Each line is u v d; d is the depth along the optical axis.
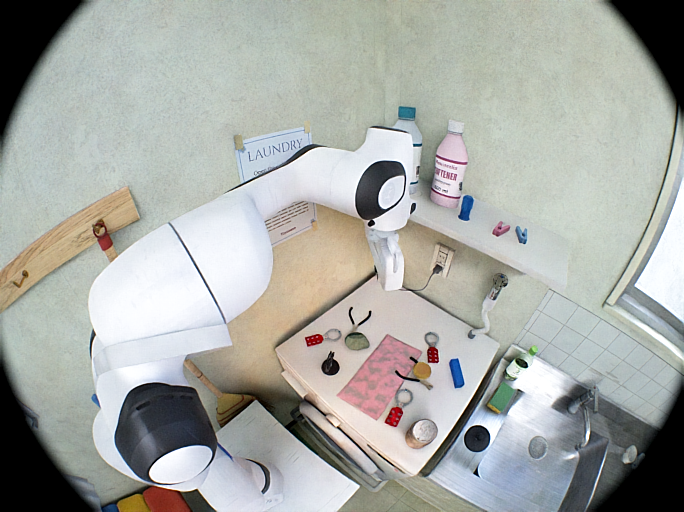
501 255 0.444
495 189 0.604
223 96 0.391
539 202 0.519
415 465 0.459
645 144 0.220
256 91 0.435
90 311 0.114
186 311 0.153
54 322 0.246
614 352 0.415
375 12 0.510
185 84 0.324
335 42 0.493
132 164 0.318
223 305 0.179
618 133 0.274
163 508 0.444
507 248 0.456
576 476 0.362
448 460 0.513
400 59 0.603
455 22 0.427
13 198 0.126
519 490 0.440
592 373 0.491
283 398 1.052
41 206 0.188
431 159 0.712
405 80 0.634
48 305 0.231
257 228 0.210
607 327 0.432
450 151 0.520
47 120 0.143
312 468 0.557
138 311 0.129
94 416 0.337
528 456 0.545
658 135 0.177
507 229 0.503
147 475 0.091
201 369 0.622
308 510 0.437
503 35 0.366
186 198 0.432
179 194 0.417
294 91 0.497
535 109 0.419
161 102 0.308
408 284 1.036
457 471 0.477
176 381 0.162
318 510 0.439
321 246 0.806
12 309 0.144
